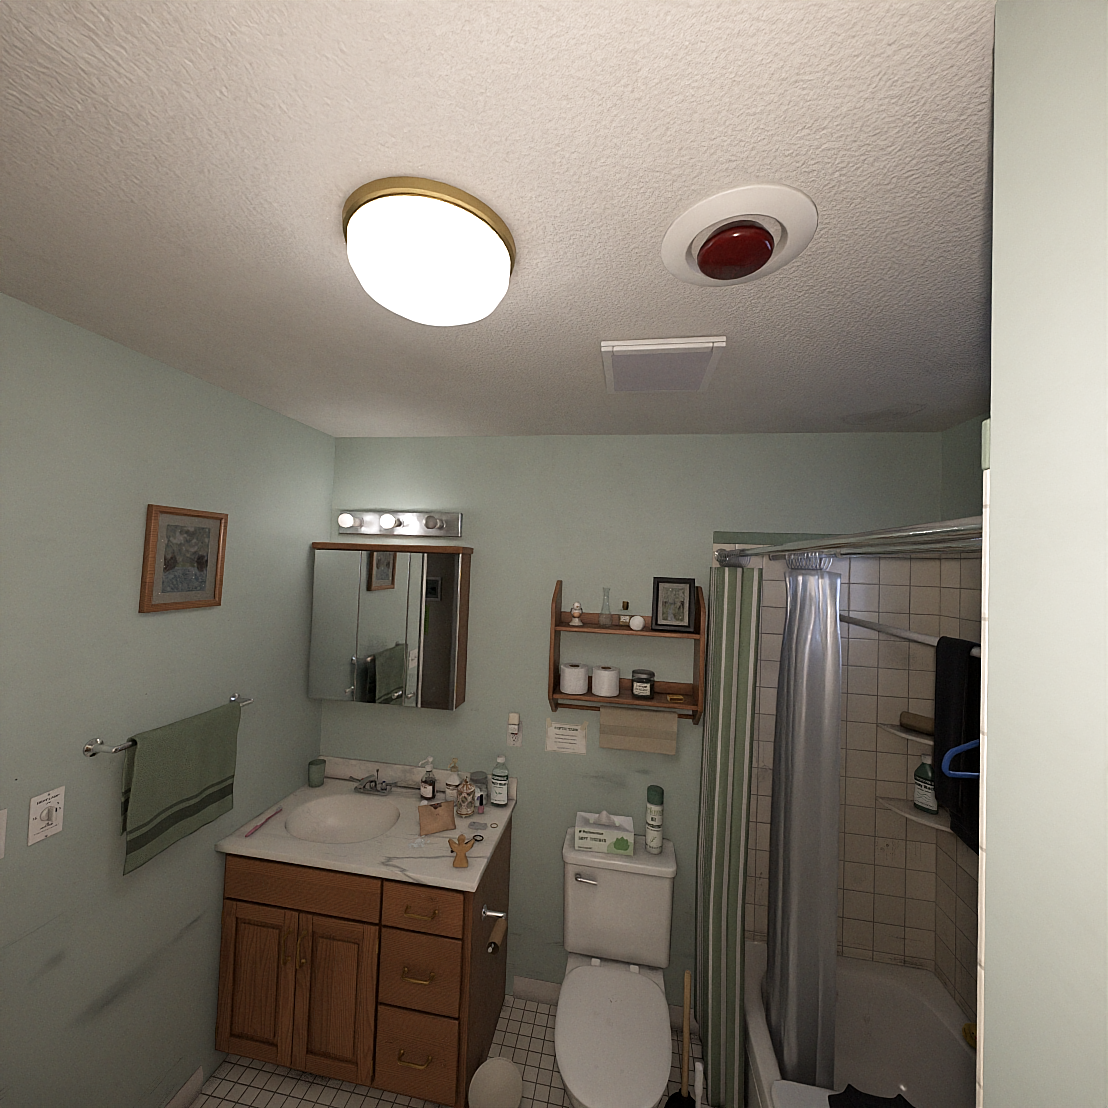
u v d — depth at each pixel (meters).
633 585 1.993
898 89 0.544
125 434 1.321
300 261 0.904
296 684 2.037
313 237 0.834
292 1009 1.593
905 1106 1.273
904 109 0.567
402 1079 1.521
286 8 0.485
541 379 1.444
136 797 1.291
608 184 0.694
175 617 1.484
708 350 1.147
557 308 1.038
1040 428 0.391
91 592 1.250
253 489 1.773
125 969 1.367
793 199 0.699
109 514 1.287
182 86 0.571
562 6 0.474
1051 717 0.372
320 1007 1.578
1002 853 0.416
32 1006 1.152
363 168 0.682
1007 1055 0.404
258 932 1.625
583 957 1.768
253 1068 1.696
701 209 0.725
